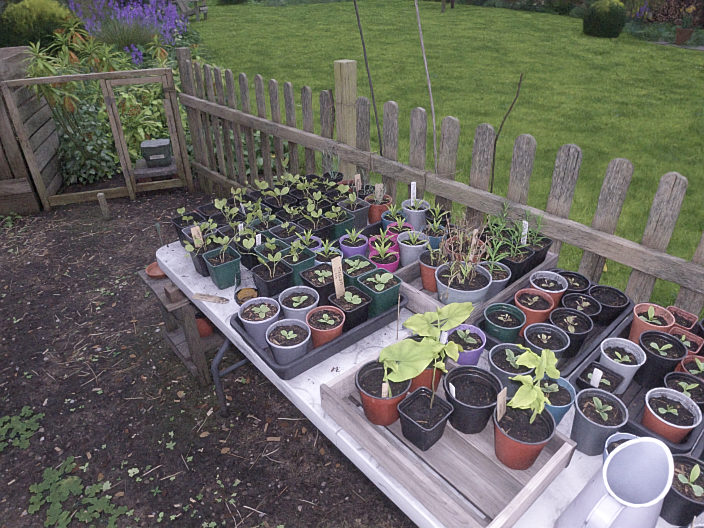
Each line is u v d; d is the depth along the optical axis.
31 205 3.400
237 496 1.540
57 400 1.894
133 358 2.111
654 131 5.080
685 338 0.984
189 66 3.147
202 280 1.312
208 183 3.594
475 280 1.091
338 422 0.871
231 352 2.142
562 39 11.098
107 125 3.927
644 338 0.953
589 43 10.732
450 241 1.170
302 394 0.952
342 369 1.011
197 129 3.393
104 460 1.657
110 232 3.171
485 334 1.019
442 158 1.859
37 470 1.610
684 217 3.206
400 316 1.165
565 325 1.025
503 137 4.822
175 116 3.404
